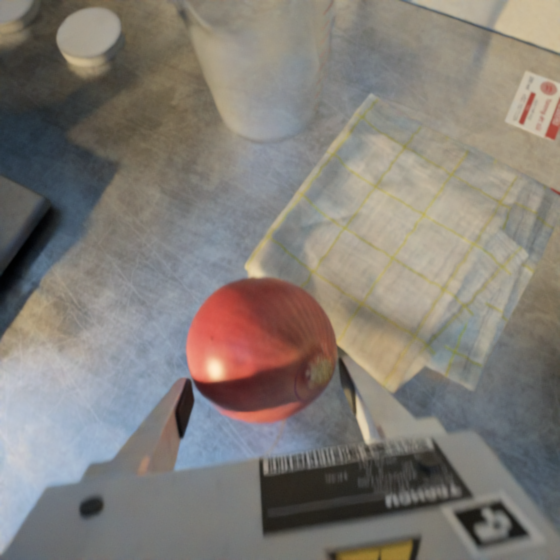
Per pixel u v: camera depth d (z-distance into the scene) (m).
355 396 0.196
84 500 0.121
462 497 0.109
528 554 0.092
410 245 0.371
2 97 0.454
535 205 0.383
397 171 0.391
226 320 0.201
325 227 0.379
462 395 0.351
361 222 0.379
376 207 0.382
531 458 0.335
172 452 0.183
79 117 0.442
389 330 0.347
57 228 0.409
